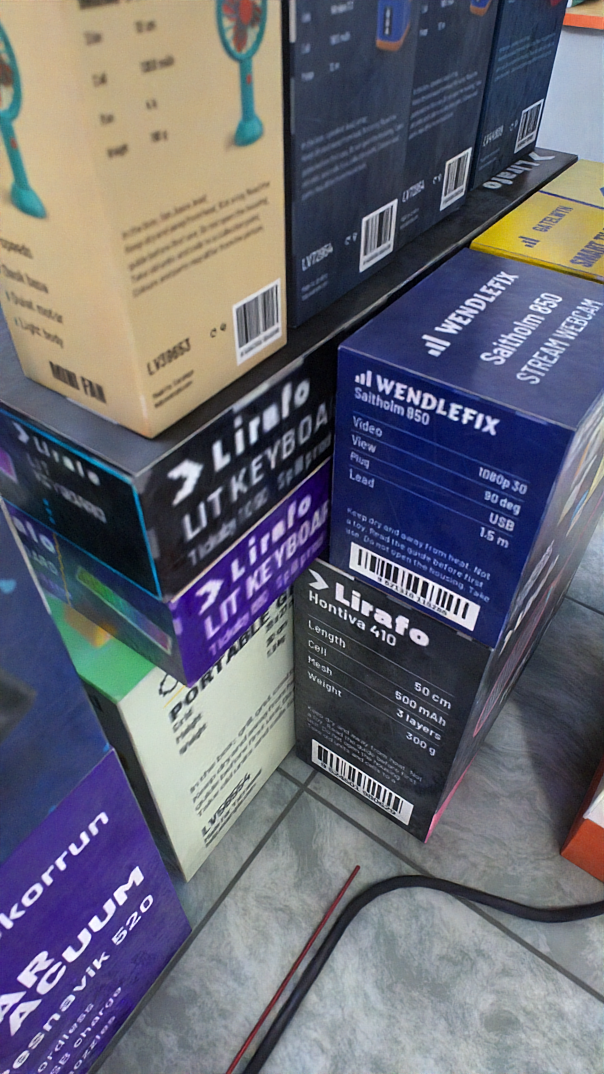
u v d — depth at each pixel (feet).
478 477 0.940
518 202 1.344
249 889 1.709
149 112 0.607
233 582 1.055
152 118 0.612
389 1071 1.455
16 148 0.634
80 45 0.529
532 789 1.886
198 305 0.769
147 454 0.784
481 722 1.601
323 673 1.552
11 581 0.659
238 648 1.366
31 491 0.979
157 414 0.790
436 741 1.433
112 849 1.093
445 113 1.103
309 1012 1.529
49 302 0.756
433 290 1.066
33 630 0.715
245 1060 1.470
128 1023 1.516
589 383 0.882
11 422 0.872
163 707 1.208
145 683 1.120
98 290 0.688
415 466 1.000
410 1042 1.490
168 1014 1.528
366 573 1.229
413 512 1.062
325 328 0.984
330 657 1.488
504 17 1.167
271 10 0.671
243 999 1.547
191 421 0.828
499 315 1.009
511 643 1.347
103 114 0.570
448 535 1.047
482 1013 1.527
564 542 1.367
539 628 1.906
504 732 2.007
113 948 1.280
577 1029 1.506
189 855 1.645
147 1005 1.540
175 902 1.454
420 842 1.788
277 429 0.964
